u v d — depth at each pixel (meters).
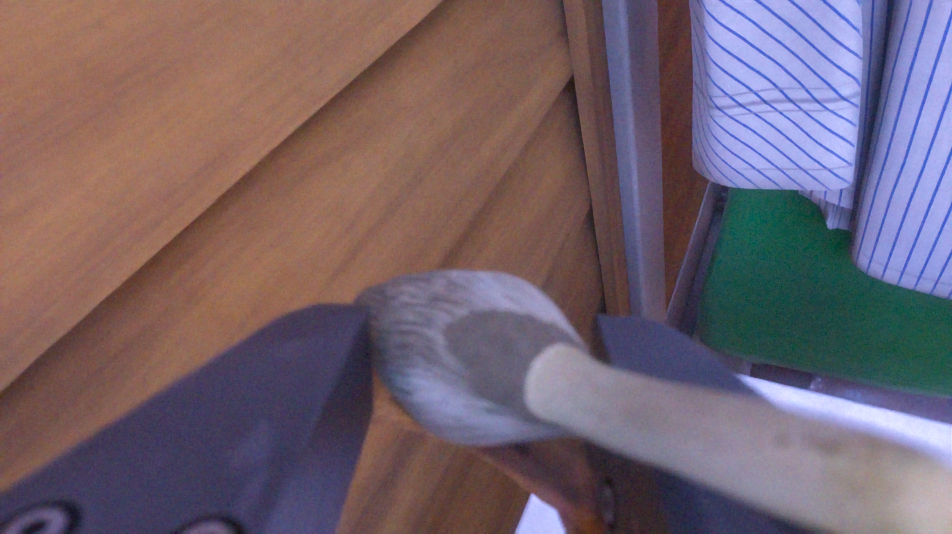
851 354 0.511
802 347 0.534
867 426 0.244
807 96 0.282
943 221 0.295
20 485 0.061
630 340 0.097
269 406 0.076
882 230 0.322
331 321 0.099
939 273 0.321
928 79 0.251
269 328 0.096
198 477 0.063
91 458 0.065
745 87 0.294
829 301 0.476
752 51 0.280
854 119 0.282
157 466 0.065
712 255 0.500
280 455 0.067
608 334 0.098
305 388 0.080
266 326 0.096
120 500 0.060
